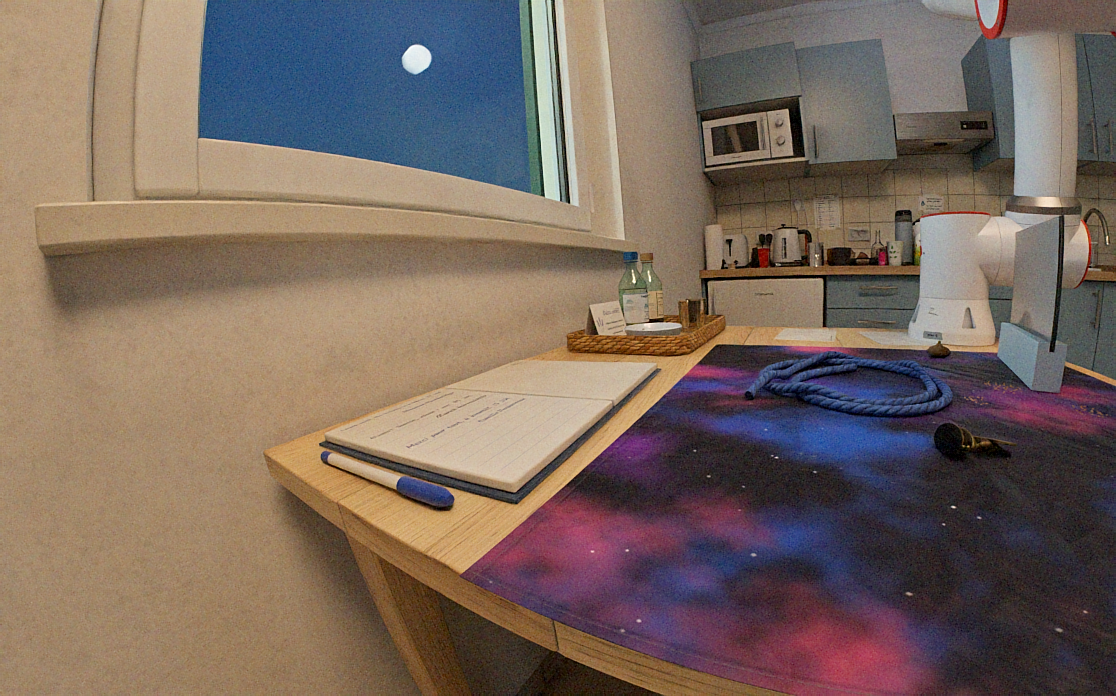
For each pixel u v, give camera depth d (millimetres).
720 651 97
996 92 1104
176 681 194
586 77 929
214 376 255
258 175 322
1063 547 93
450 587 152
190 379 237
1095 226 1153
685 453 237
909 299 1379
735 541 148
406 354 439
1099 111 858
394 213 380
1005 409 225
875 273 1401
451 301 499
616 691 689
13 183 111
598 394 348
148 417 208
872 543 130
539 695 687
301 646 303
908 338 544
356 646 360
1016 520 116
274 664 275
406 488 199
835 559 126
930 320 500
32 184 122
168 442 221
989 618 80
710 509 174
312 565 328
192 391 239
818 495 171
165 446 218
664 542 154
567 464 238
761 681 85
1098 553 82
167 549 211
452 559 151
